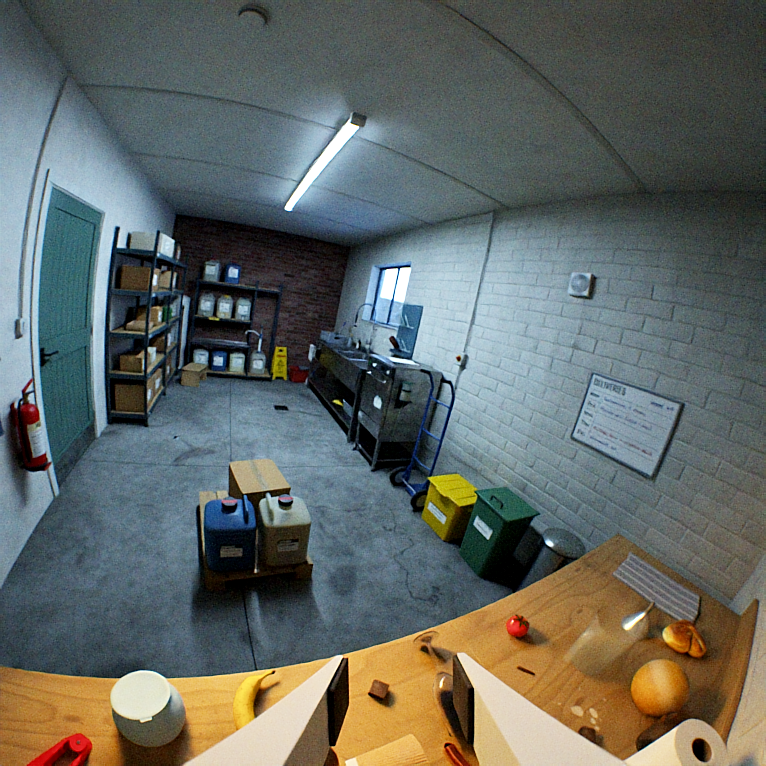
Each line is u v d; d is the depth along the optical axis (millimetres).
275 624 1304
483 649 565
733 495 931
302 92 1256
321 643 1258
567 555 1486
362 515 2377
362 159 2042
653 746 197
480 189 2142
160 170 2415
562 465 1877
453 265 3033
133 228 2641
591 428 1707
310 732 53
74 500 1595
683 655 472
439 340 3194
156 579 1326
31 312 1208
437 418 3143
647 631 563
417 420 3114
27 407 1136
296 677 449
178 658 968
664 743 183
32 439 1164
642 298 1432
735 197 861
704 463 1088
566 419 1885
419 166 1997
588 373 1758
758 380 870
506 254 2403
